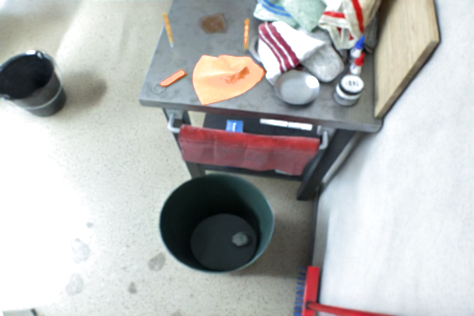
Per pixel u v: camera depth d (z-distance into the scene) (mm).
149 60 2009
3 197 1691
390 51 792
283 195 1708
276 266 1581
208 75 875
